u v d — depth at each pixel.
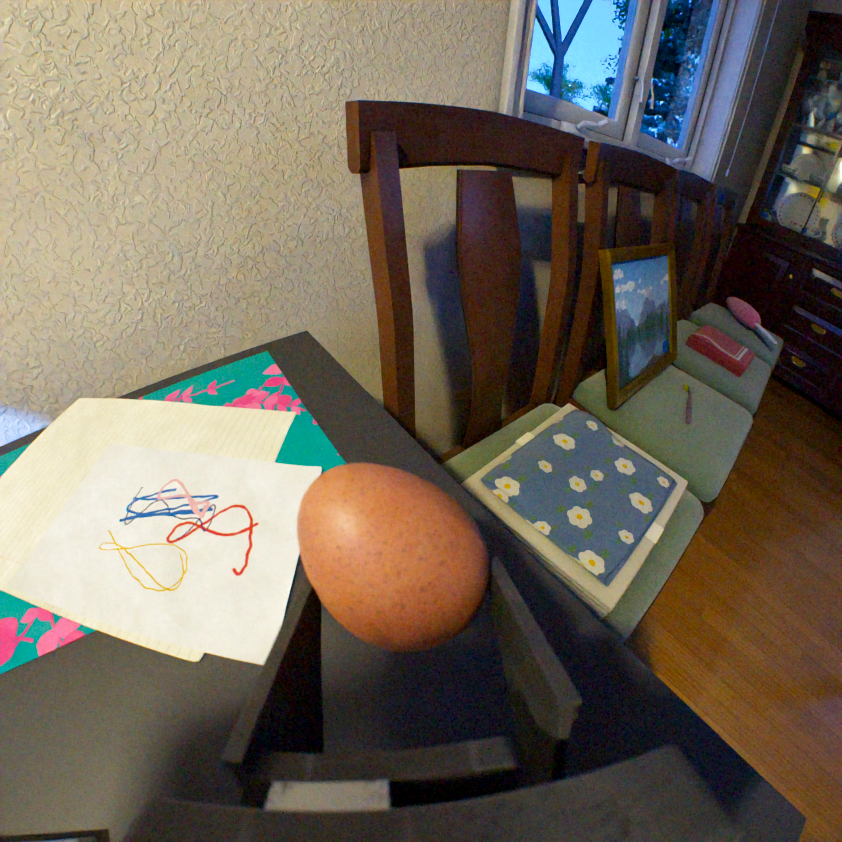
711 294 1.466
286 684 0.081
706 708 0.664
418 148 0.372
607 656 0.187
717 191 1.054
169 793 0.117
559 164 0.518
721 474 0.646
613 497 0.520
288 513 0.250
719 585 0.920
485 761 0.056
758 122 1.307
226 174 0.356
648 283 0.785
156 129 0.280
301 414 0.327
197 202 0.354
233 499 0.253
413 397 0.513
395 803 0.054
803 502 1.166
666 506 0.518
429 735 0.155
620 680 0.175
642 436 0.724
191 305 0.420
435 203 0.564
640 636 0.822
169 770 0.125
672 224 0.858
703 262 1.174
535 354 1.058
